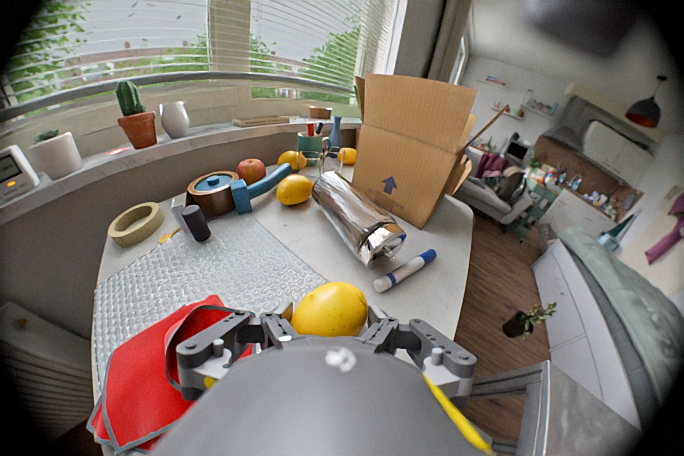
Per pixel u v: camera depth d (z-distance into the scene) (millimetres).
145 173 260
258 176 328
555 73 1130
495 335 733
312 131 428
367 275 221
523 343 667
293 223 284
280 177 344
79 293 172
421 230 319
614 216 991
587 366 302
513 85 1745
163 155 249
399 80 207
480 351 666
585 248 630
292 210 313
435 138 227
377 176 337
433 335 78
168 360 83
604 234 1018
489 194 1534
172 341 99
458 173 494
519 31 888
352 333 123
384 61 773
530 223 2152
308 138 438
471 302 928
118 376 56
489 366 594
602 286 414
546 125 1644
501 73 1780
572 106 1153
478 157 1848
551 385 118
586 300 502
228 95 423
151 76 202
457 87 162
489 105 2170
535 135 1837
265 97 558
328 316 120
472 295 973
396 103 235
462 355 53
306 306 130
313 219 300
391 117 257
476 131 2532
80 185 131
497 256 1337
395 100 233
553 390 111
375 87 240
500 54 1505
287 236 258
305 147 455
